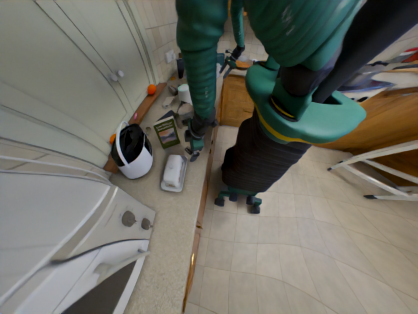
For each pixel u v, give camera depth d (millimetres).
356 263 1032
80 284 197
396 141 1443
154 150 639
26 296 162
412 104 1170
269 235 1150
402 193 1197
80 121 413
